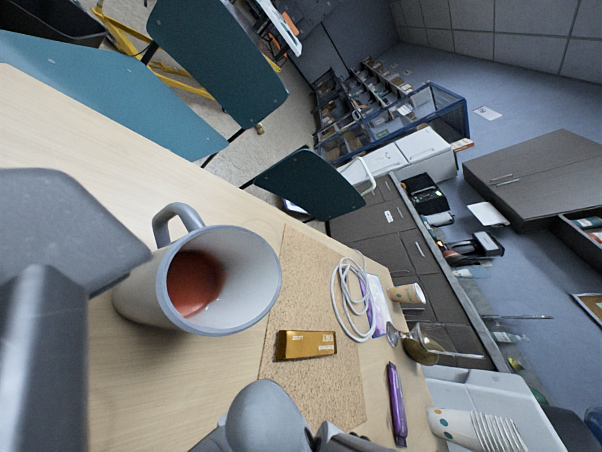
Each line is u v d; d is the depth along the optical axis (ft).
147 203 0.593
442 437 1.254
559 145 4.642
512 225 5.011
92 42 2.499
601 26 5.034
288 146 8.108
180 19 1.706
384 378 1.153
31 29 2.075
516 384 1.757
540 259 4.449
